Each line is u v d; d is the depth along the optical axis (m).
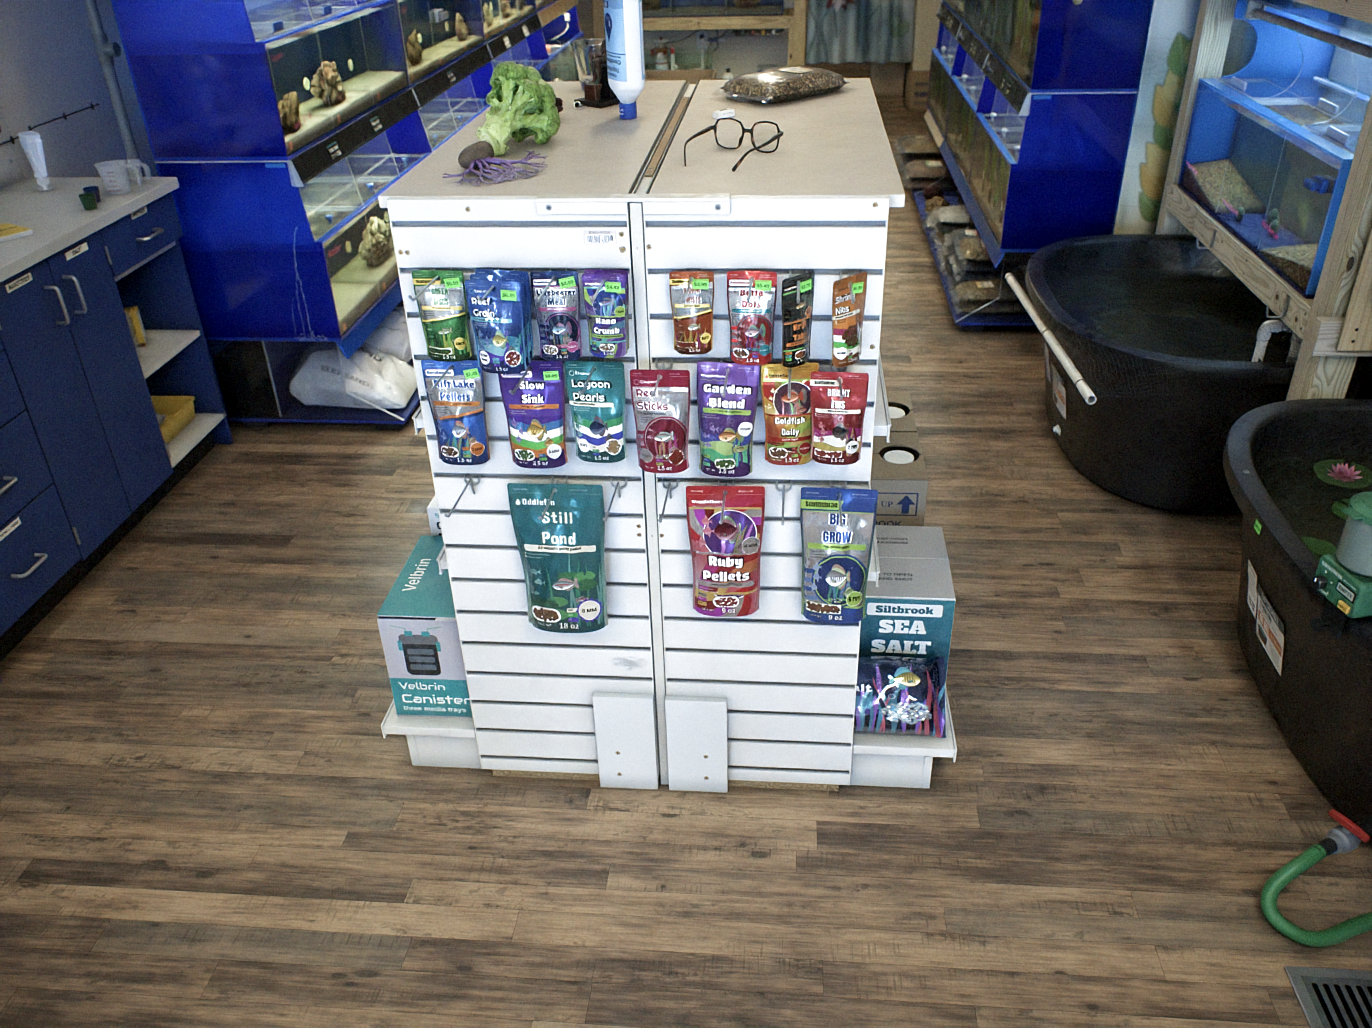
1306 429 2.674
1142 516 3.207
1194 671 2.600
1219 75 3.598
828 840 2.182
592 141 2.043
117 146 3.831
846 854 2.151
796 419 1.819
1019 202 4.175
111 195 3.147
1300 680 2.247
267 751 2.445
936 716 2.224
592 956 1.965
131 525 3.285
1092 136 4.031
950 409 3.855
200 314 3.638
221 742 2.474
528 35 6.175
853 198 1.662
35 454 2.757
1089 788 2.285
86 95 3.657
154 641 2.806
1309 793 2.257
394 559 3.110
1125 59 3.889
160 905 2.087
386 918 2.048
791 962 1.944
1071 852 2.141
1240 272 3.191
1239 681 2.565
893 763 2.269
